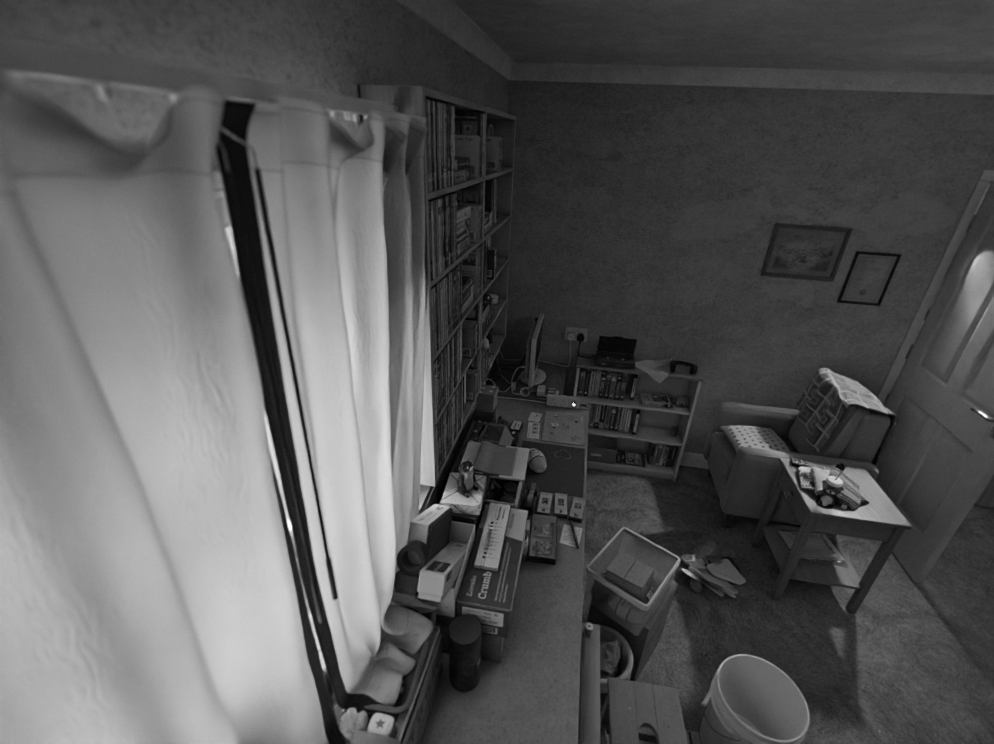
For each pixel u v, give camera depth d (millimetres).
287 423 717
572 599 1588
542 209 2869
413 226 1075
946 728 1962
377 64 1085
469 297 1694
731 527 2950
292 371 658
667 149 2613
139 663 470
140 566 434
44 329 331
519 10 1505
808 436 2734
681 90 2482
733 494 2767
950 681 2139
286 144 630
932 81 2282
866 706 2027
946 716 2004
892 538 2190
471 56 1827
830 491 2162
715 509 3091
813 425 2778
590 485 3253
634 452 3500
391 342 1070
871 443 2563
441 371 1399
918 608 2478
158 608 459
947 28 1479
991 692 2103
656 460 3360
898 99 2345
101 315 441
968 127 2347
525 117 2663
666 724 1471
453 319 1461
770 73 2370
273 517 687
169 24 562
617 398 3179
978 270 2444
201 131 448
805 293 2824
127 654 464
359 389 973
